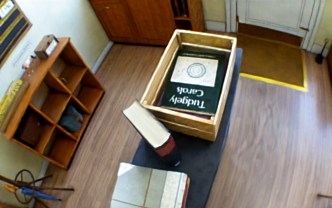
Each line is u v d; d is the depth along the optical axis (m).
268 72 2.071
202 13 2.342
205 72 0.815
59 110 1.805
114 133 2.132
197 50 0.928
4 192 1.487
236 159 1.725
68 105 2.089
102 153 2.046
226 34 2.485
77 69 2.025
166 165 0.746
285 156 1.607
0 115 1.288
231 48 0.807
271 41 2.277
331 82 1.776
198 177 0.698
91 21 2.335
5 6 1.165
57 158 2.028
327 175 1.367
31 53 1.651
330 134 1.544
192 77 0.816
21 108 1.357
